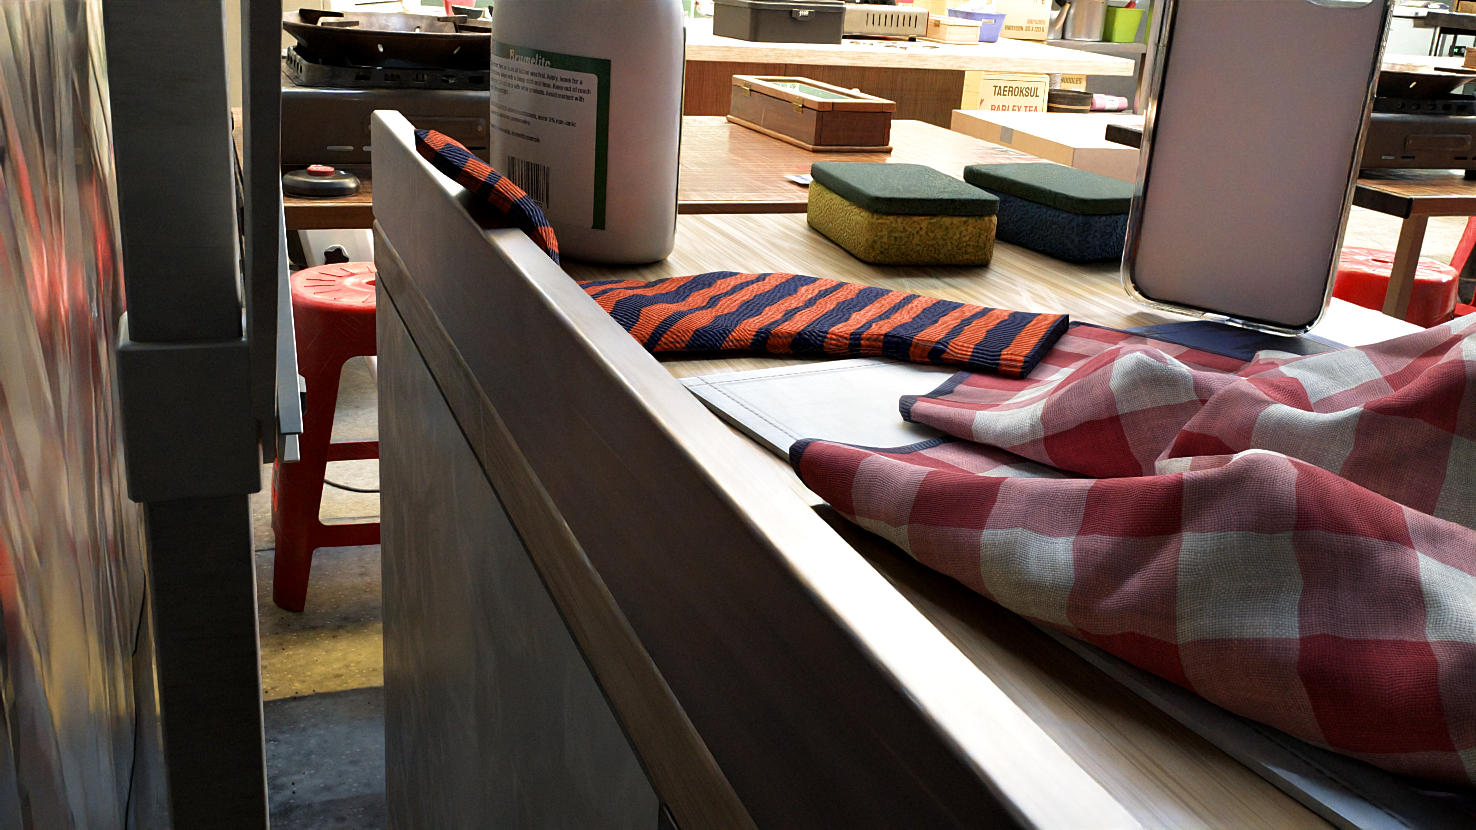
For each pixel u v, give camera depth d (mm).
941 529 299
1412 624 241
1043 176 688
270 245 546
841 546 206
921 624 184
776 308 498
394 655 661
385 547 669
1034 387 430
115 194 4710
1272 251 534
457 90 1389
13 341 2287
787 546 204
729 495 223
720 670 228
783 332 467
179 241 619
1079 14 5986
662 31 547
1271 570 253
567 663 329
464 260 424
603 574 294
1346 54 502
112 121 595
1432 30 9201
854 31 3735
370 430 2736
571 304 326
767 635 207
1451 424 310
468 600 455
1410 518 259
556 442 326
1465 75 1879
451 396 462
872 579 196
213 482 655
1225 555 258
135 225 610
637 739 277
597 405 290
